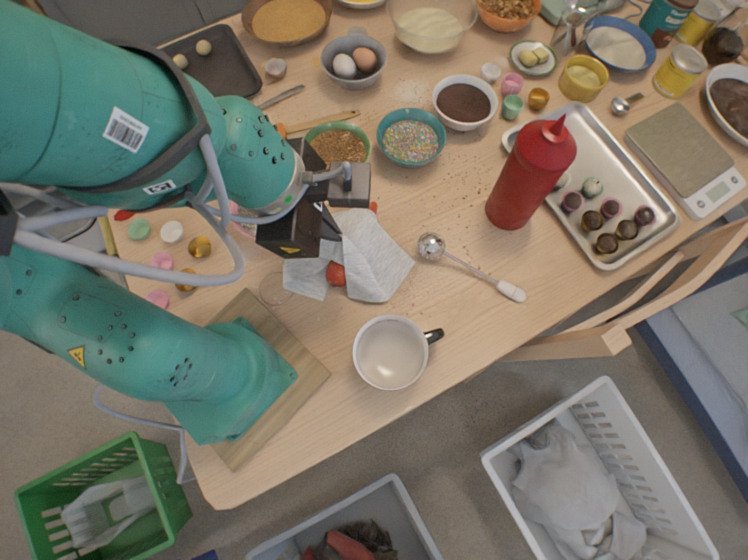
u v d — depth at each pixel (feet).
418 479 3.933
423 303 2.006
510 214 1.979
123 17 4.685
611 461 3.818
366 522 3.779
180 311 1.972
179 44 2.521
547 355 2.055
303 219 1.361
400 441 4.054
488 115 2.248
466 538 3.749
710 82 2.467
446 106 2.255
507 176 1.792
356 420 1.817
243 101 1.011
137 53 0.698
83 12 4.355
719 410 3.754
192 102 0.682
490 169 2.275
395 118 2.221
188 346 1.069
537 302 2.016
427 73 2.513
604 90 2.505
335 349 1.924
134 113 0.603
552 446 3.685
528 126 1.621
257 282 2.030
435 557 2.947
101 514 3.716
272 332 1.890
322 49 2.575
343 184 1.275
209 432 1.507
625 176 2.275
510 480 3.730
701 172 2.215
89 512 3.716
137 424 4.046
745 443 3.638
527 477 3.599
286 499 3.847
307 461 1.753
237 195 1.112
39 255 0.964
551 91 2.486
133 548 3.403
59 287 0.994
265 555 3.107
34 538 3.042
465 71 2.526
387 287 2.024
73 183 0.607
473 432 4.091
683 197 2.164
